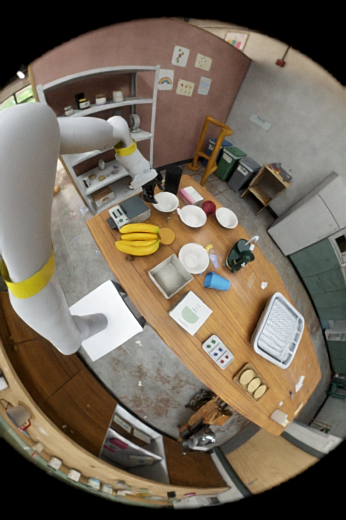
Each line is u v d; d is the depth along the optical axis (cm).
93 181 110.5
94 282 130.5
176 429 84.2
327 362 131.9
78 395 56.0
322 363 130.7
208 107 111.4
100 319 47.2
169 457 38.8
